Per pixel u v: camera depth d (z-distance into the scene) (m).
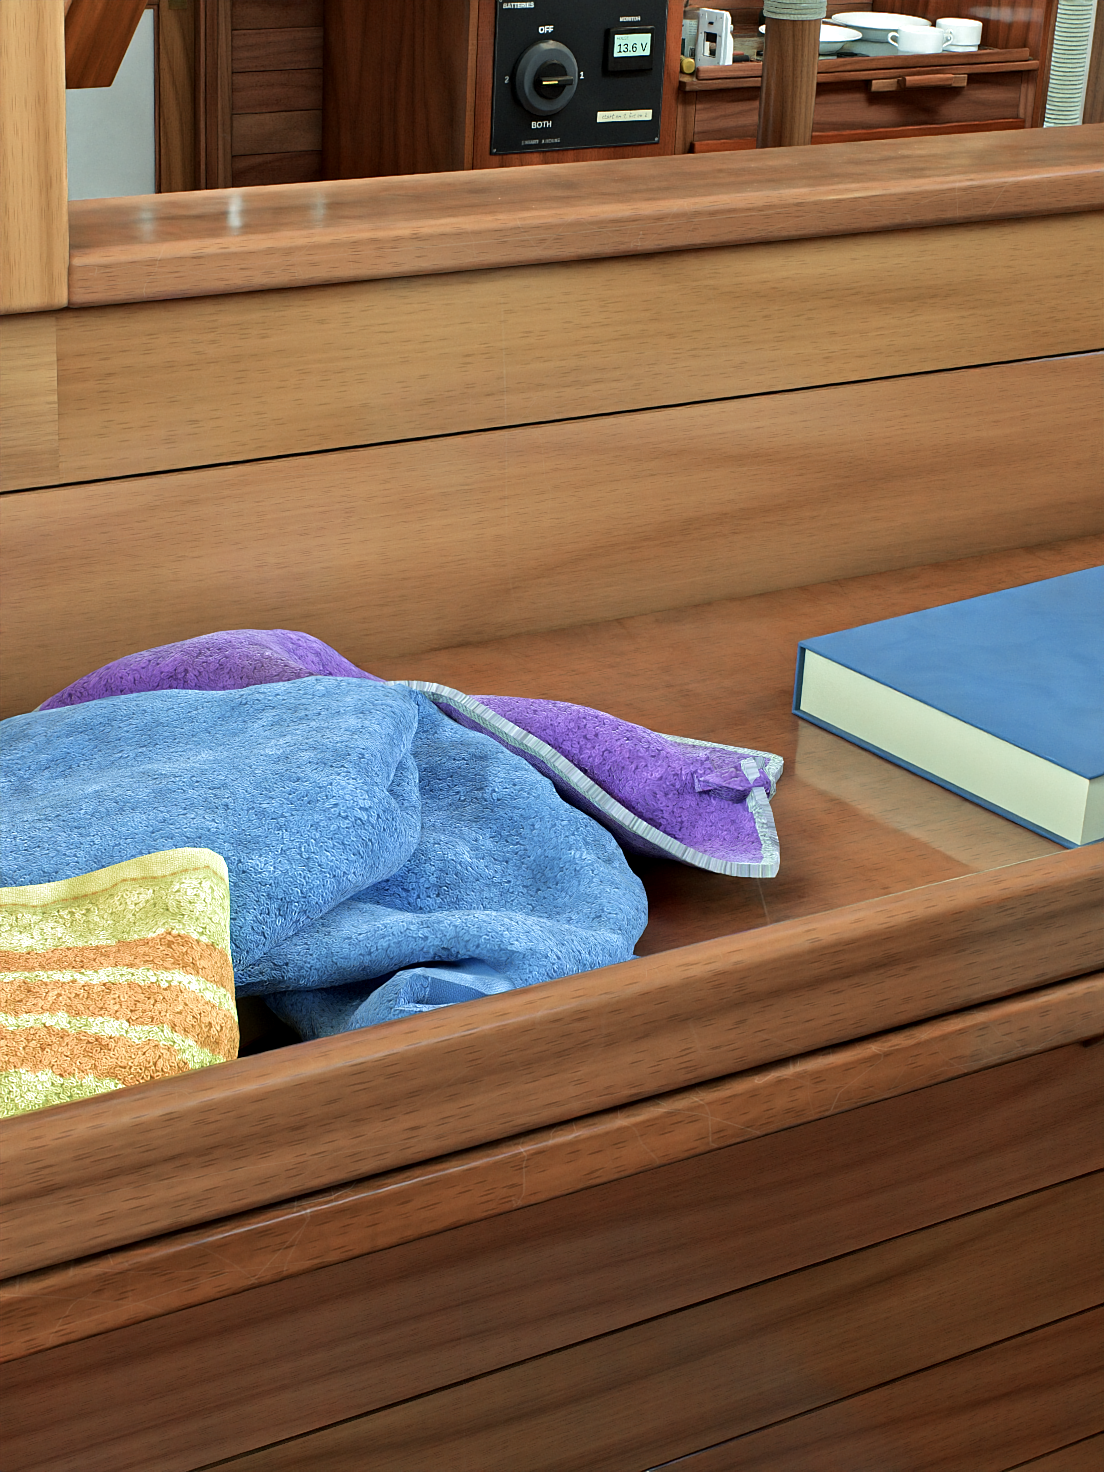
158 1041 0.679
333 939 0.744
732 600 1.122
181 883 0.709
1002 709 0.949
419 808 0.816
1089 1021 0.833
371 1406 1.189
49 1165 0.648
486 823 0.829
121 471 0.959
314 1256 0.701
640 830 0.854
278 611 1.015
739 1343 1.303
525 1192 0.733
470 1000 0.713
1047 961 0.814
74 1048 0.670
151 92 5.744
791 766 0.967
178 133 5.800
